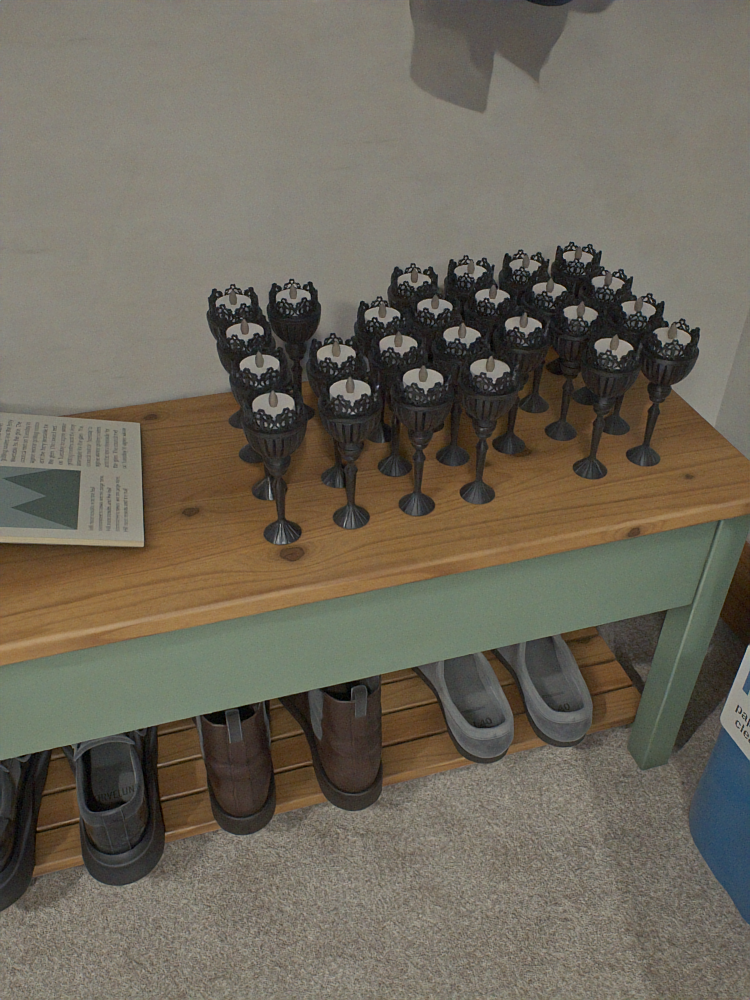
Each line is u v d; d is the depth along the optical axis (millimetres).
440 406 746
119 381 1007
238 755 922
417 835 1074
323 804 1106
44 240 892
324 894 1015
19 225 876
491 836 1075
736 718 928
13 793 968
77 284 928
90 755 1047
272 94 872
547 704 1138
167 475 874
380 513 831
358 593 805
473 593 851
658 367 820
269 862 1045
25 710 771
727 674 1280
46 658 743
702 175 1069
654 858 1055
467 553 789
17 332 939
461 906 1006
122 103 838
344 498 848
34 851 980
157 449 908
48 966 949
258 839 1068
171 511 829
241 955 960
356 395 736
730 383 1281
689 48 969
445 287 935
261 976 943
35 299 924
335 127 909
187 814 1023
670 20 945
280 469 750
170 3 801
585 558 869
